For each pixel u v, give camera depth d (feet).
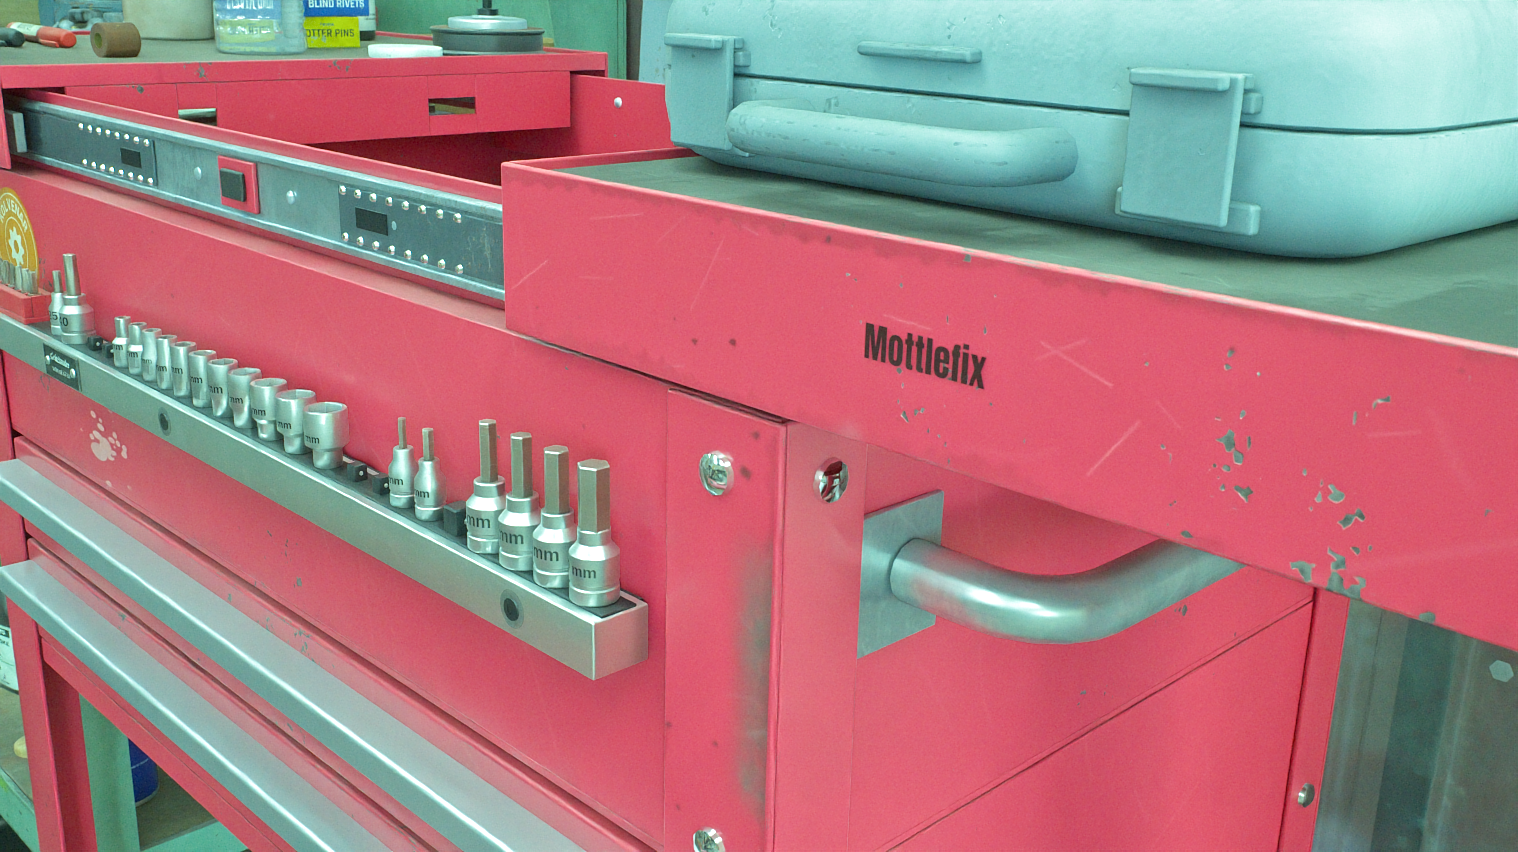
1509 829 3.184
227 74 3.055
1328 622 2.505
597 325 1.562
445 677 2.004
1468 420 0.927
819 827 1.600
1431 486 0.952
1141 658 2.076
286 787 2.374
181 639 2.675
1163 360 1.075
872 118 1.470
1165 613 2.096
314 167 2.080
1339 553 1.006
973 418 1.214
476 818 1.880
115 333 2.637
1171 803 2.251
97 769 3.959
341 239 2.079
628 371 1.582
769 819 1.535
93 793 3.967
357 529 1.905
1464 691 3.195
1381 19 1.129
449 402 1.859
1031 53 1.316
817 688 1.540
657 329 1.490
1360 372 0.971
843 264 1.287
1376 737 3.429
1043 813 1.971
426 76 3.381
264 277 2.167
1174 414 1.077
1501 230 1.410
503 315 1.815
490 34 3.575
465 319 1.796
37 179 2.782
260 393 2.080
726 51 1.570
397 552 1.838
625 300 1.519
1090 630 1.496
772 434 1.415
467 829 1.876
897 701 1.673
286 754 2.430
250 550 2.394
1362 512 0.988
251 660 2.290
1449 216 1.246
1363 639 3.405
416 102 3.378
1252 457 1.039
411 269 1.942
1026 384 1.169
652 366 1.507
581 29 4.550
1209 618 2.202
